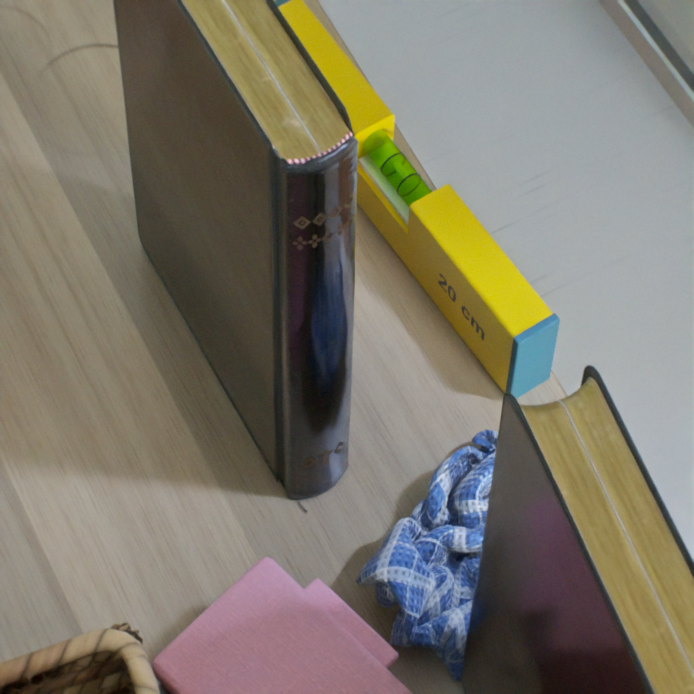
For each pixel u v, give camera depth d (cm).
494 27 167.6
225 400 88.2
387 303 90.8
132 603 83.5
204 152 75.8
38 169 94.1
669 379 151.4
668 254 156.9
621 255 156.8
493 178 160.1
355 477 86.5
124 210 93.1
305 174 67.7
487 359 88.4
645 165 161.0
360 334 90.0
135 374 88.8
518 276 86.3
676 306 154.6
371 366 89.2
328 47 92.2
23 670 74.5
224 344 85.0
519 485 65.3
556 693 68.5
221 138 72.8
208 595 83.7
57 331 89.8
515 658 72.3
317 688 76.8
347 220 71.1
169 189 83.1
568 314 154.0
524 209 158.7
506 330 85.1
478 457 85.6
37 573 84.1
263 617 78.2
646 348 152.7
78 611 83.3
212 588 83.9
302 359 76.9
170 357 89.3
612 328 153.5
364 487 86.3
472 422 87.9
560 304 154.5
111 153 94.6
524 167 160.7
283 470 85.0
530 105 163.7
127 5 77.4
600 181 160.2
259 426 85.1
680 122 163.1
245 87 69.2
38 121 95.4
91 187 93.7
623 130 162.7
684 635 59.6
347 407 81.9
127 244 92.1
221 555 84.6
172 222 84.7
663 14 91.4
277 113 68.7
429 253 88.5
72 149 94.7
